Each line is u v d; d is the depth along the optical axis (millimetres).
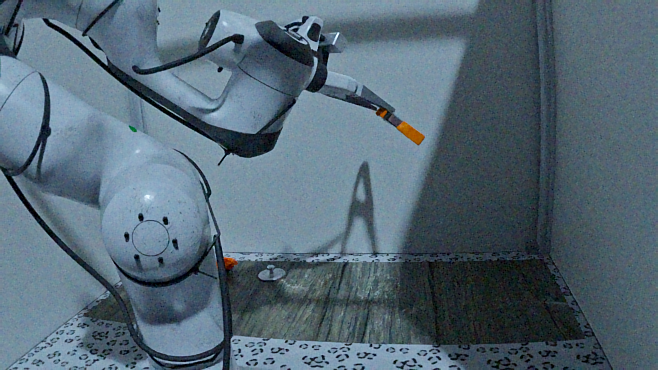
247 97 556
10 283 743
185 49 1123
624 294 582
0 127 361
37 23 805
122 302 478
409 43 1009
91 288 993
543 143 978
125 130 471
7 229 746
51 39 855
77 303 938
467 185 1072
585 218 777
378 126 1078
